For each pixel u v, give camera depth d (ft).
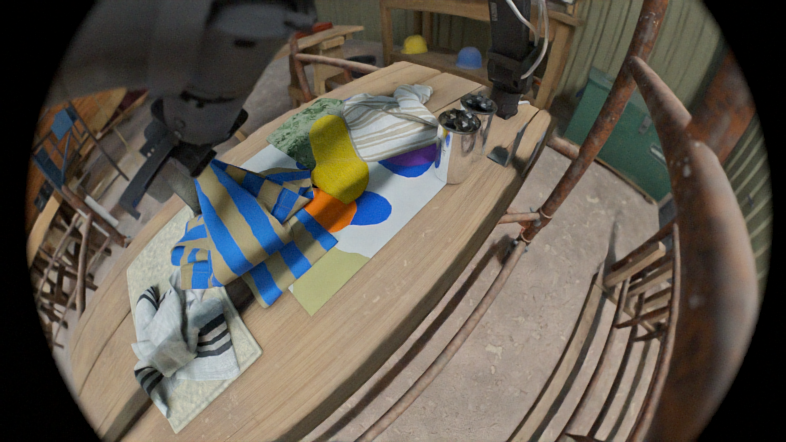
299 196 0.877
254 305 0.752
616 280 2.275
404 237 0.907
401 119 1.263
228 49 0.180
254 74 0.264
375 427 1.388
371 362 0.650
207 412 0.481
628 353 1.654
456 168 0.961
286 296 0.777
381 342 0.687
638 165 3.268
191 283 0.690
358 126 1.296
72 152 3.869
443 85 1.665
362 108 1.302
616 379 1.535
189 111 0.266
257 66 0.247
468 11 3.724
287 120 1.421
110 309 0.634
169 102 0.248
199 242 0.815
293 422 0.518
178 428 0.391
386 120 1.251
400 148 1.189
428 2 4.070
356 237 0.905
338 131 1.260
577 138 4.131
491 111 0.923
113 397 0.336
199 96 0.240
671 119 0.230
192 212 1.009
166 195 3.925
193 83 0.211
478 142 1.022
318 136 1.254
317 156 1.167
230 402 0.526
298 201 0.885
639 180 3.410
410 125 1.271
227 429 0.459
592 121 3.615
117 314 0.630
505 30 0.806
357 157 1.159
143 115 9.393
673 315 1.032
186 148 0.375
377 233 0.915
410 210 0.973
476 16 3.717
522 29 0.753
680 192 0.170
